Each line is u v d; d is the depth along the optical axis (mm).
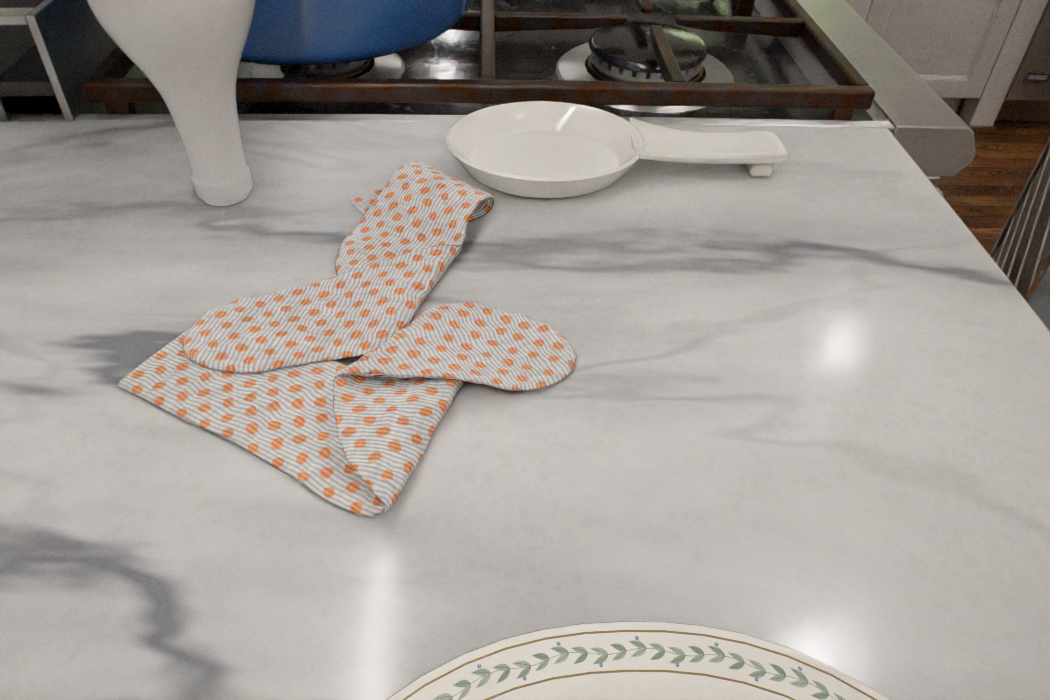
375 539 292
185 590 274
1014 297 413
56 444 321
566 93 550
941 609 276
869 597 279
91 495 302
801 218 464
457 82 546
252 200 463
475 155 500
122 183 474
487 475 315
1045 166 1261
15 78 523
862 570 287
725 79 676
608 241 441
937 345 382
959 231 459
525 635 236
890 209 475
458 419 338
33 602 268
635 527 299
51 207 452
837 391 357
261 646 259
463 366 345
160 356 357
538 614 271
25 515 294
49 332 372
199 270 411
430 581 279
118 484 307
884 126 564
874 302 406
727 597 278
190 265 414
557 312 393
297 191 471
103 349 364
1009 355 378
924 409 349
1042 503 312
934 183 596
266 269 413
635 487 313
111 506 299
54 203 456
